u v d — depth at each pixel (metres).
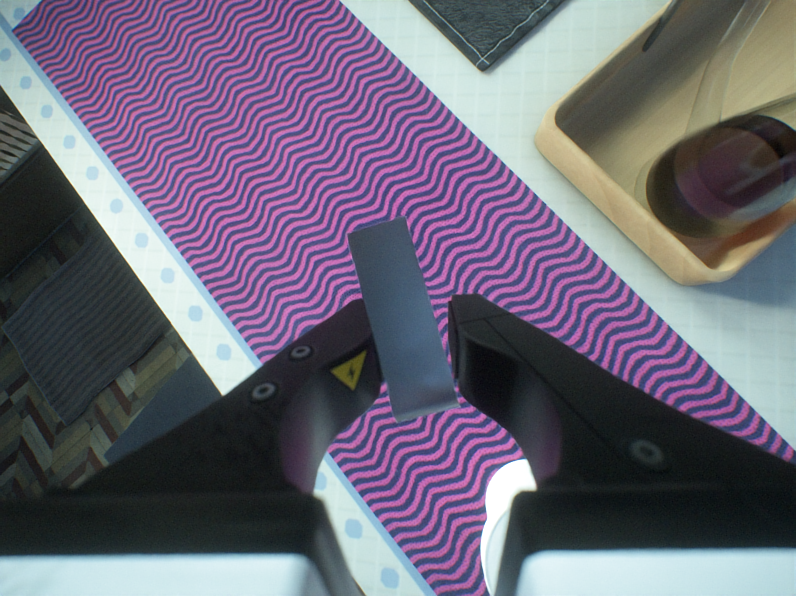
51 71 0.298
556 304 0.225
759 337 0.209
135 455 0.053
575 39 0.240
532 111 0.240
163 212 0.271
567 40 0.241
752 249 0.187
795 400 0.203
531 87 0.241
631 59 0.226
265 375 0.069
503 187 0.237
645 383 0.214
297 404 0.064
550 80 0.240
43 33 0.303
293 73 0.266
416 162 0.247
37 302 1.159
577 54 0.239
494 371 0.074
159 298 0.266
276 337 0.249
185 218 0.268
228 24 0.278
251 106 0.269
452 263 0.237
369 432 0.234
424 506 0.225
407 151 0.248
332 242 0.250
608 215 0.220
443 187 0.242
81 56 0.295
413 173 0.246
